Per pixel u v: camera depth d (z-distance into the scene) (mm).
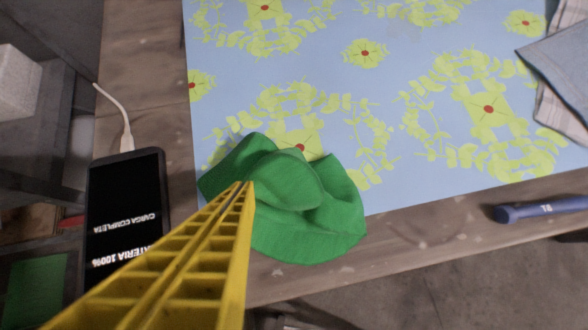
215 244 99
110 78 276
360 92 259
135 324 63
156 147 235
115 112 261
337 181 213
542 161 228
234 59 278
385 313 879
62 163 552
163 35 298
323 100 256
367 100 255
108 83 274
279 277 201
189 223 111
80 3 540
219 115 252
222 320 60
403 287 907
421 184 222
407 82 262
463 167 227
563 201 207
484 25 288
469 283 907
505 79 261
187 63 277
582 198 207
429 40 282
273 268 203
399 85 261
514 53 273
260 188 169
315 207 186
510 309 875
